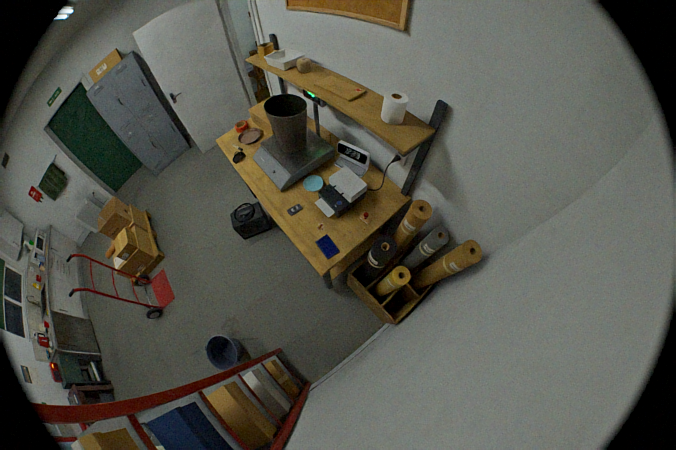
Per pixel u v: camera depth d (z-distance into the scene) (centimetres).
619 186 16.9
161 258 196.5
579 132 27.7
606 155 21.6
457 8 32.7
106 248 205.9
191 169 249.9
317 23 76.4
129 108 151.3
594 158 26.4
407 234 114.8
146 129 190.8
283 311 179.8
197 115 209.7
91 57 69.8
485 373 32.0
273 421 76.0
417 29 49.1
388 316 134.3
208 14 116.4
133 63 114.8
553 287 31.2
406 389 53.2
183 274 193.0
